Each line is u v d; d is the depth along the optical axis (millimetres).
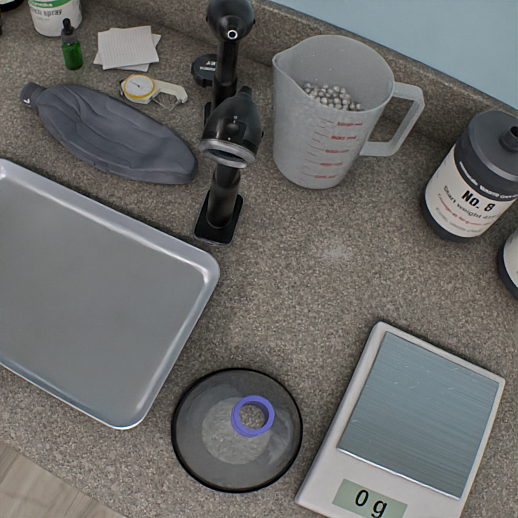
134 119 644
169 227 588
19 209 591
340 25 624
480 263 573
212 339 526
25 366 500
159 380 495
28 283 546
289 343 525
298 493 434
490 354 516
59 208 593
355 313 542
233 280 559
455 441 442
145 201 604
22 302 535
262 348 522
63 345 514
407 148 654
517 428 472
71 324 526
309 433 478
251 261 570
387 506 416
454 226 551
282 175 627
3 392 489
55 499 1201
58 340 517
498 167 460
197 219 586
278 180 623
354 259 574
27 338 516
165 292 547
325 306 545
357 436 448
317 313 541
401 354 489
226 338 526
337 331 531
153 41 733
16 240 571
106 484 449
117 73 704
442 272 567
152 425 480
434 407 461
